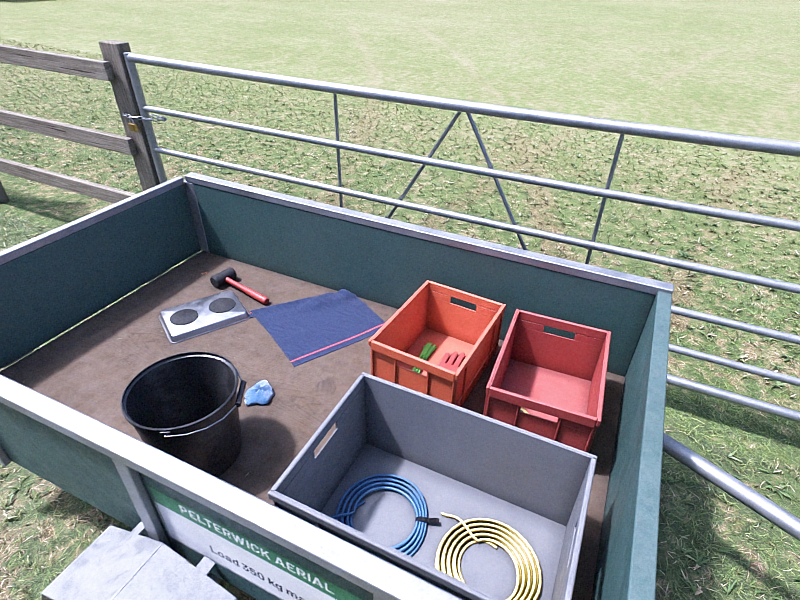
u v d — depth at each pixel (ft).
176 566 3.664
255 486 4.474
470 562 3.938
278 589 3.460
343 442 4.305
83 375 5.569
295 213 6.604
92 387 5.424
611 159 15.889
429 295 6.024
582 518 3.295
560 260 5.402
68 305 6.108
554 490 4.036
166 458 3.253
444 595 2.604
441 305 6.008
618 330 5.447
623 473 3.902
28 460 4.475
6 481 6.205
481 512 4.282
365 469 4.605
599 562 3.865
